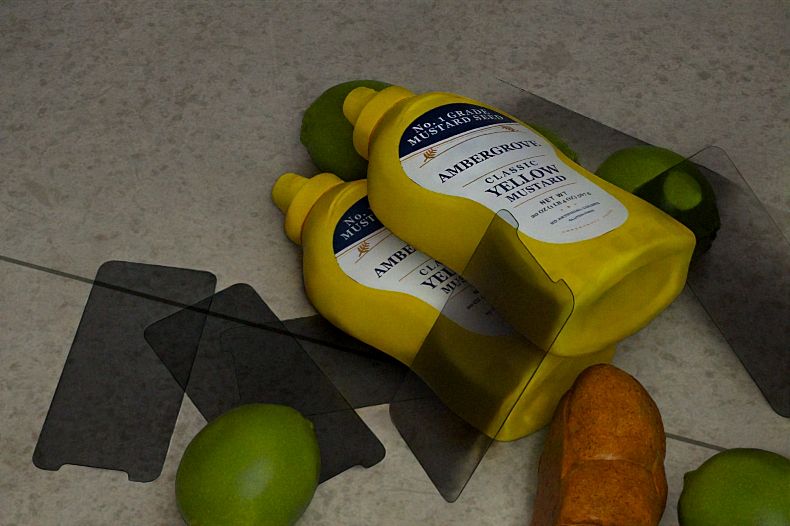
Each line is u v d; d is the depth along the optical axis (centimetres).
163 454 87.4
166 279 94.9
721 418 89.0
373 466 87.0
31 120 103.0
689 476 82.4
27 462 87.1
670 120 103.2
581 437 80.1
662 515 82.8
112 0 110.0
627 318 83.6
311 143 96.8
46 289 94.5
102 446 87.7
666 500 82.9
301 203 92.3
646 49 107.2
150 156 101.1
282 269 95.5
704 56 106.8
